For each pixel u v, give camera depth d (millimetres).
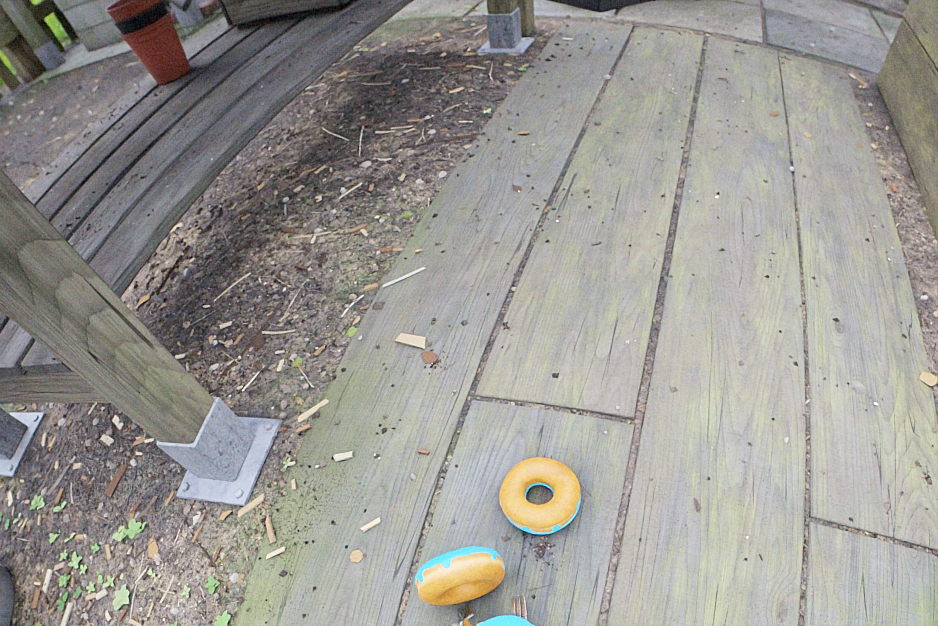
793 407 638
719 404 635
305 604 563
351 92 907
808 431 636
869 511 604
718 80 918
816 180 799
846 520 600
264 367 653
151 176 440
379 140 824
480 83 896
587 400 631
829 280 713
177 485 604
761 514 596
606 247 712
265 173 807
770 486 606
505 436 618
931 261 747
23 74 1211
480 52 950
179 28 1222
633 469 613
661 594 570
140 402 417
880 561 586
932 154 746
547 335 660
